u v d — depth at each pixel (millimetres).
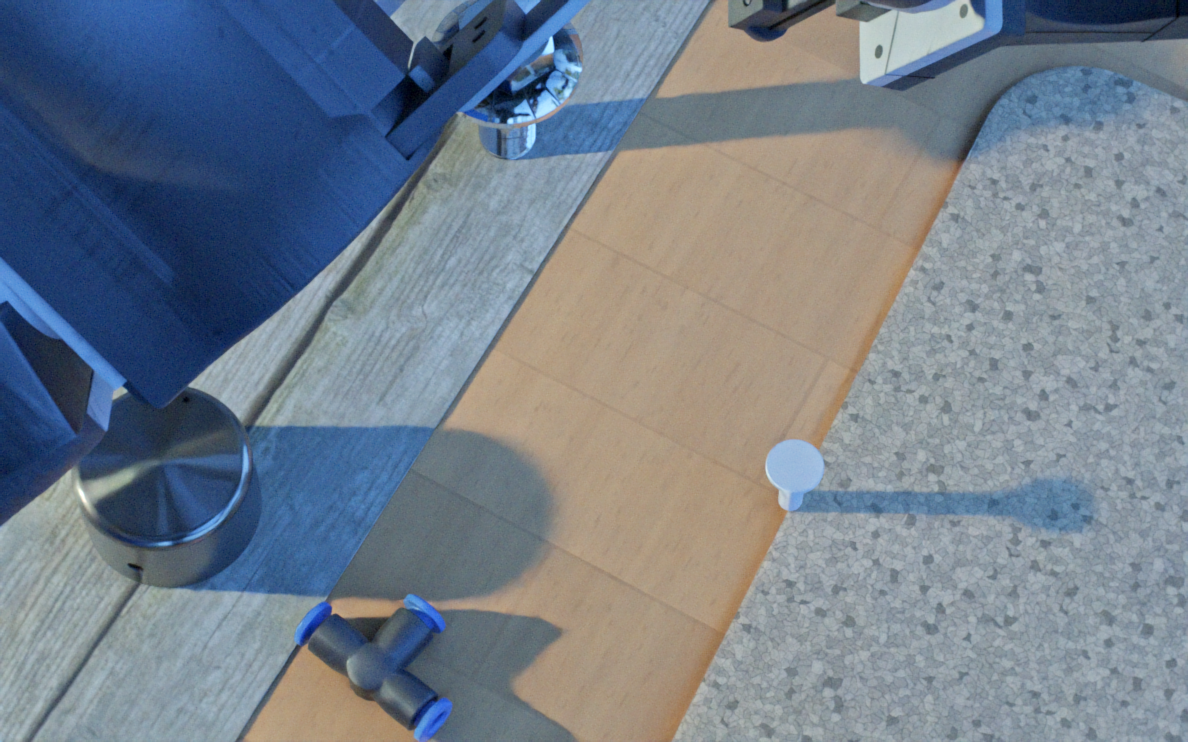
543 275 746
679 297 744
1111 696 693
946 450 722
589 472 721
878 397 728
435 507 715
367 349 734
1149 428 726
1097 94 771
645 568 709
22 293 474
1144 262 748
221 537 688
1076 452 722
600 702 693
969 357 734
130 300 471
